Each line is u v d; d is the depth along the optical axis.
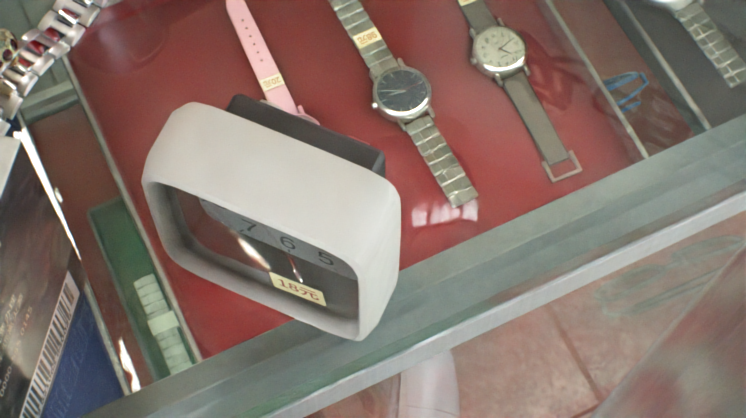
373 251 0.456
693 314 0.145
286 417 0.535
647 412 0.124
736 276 0.141
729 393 0.103
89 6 0.591
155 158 0.465
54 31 0.585
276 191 0.456
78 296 0.534
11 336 0.464
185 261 0.534
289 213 0.454
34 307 0.483
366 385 0.547
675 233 0.564
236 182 0.458
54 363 0.519
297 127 0.486
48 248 0.486
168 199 0.495
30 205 0.458
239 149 0.463
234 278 0.533
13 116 0.566
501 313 0.548
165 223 0.506
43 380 0.510
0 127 0.564
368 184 0.458
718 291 0.143
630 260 0.568
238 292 0.533
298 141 0.467
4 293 0.449
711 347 0.123
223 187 0.458
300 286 0.506
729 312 0.129
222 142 0.464
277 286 0.518
